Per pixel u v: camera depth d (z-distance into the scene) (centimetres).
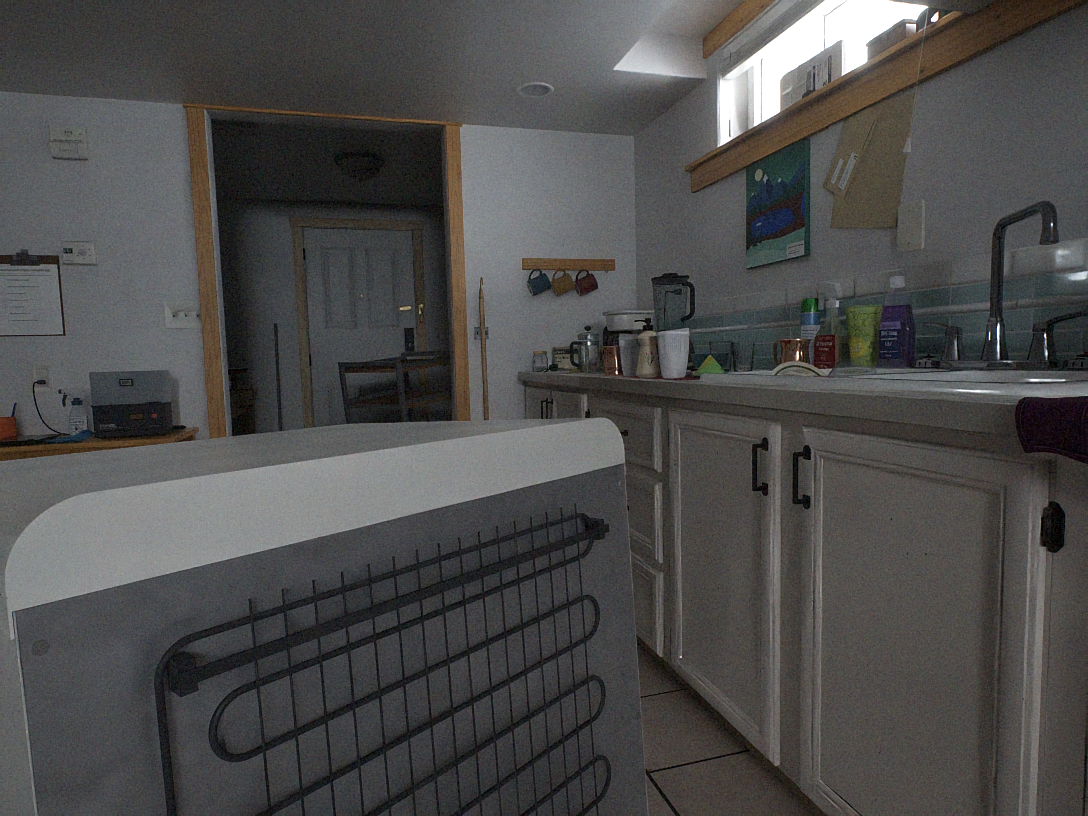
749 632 145.1
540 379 283.1
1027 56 140.6
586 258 326.8
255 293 501.3
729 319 253.3
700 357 234.1
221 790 41.3
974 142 153.3
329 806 46.8
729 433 147.9
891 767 107.5
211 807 40.9
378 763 49.8
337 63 239.4
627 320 284.5
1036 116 139.4
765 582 137.1
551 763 64.2
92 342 270.3
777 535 134.2
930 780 100.2
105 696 36.9
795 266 216.2
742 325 245.5
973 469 89.7
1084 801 80.1
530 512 62.9
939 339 163.9
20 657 34.3
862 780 114.0
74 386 269.7
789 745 135.3
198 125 273.6
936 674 98.1
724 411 152.6
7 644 35.8
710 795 146.3
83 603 36.2
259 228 498.7
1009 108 144.9
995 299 140.3
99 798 36.5
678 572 174.9
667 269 302.0
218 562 41.6
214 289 279.8
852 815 116.0
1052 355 130.1
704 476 160.4
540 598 63.7
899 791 106.2
